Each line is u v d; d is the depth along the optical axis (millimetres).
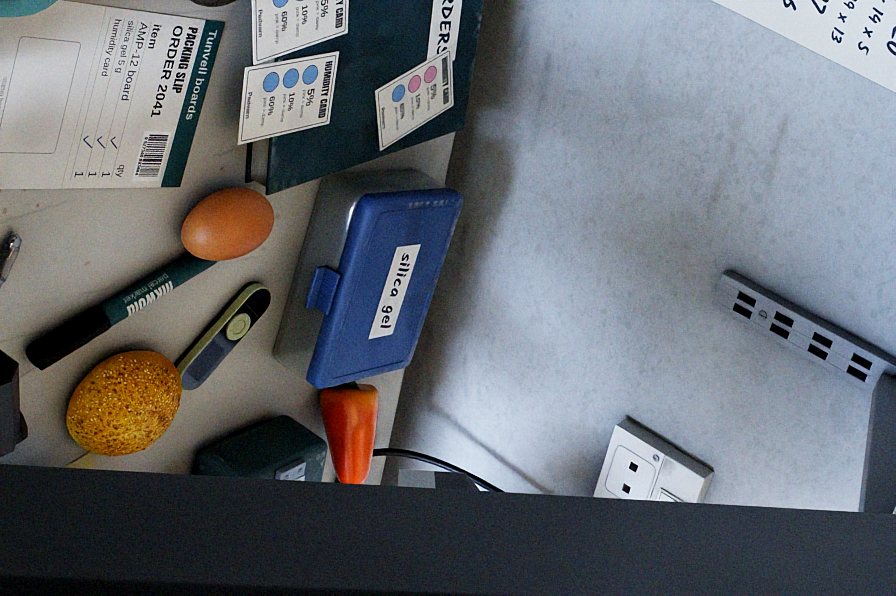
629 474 1017
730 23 877
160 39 708
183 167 768
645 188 952
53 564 80
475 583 85
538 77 974
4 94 644
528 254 1028
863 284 880
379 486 102
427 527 94
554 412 1061
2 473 95
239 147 800
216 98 764
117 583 78
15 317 717
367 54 826
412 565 87
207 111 763
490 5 979
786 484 960
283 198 857
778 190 894
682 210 940
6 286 702
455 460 1138
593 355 1022
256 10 728
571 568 90
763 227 909
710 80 898
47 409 770
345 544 89
